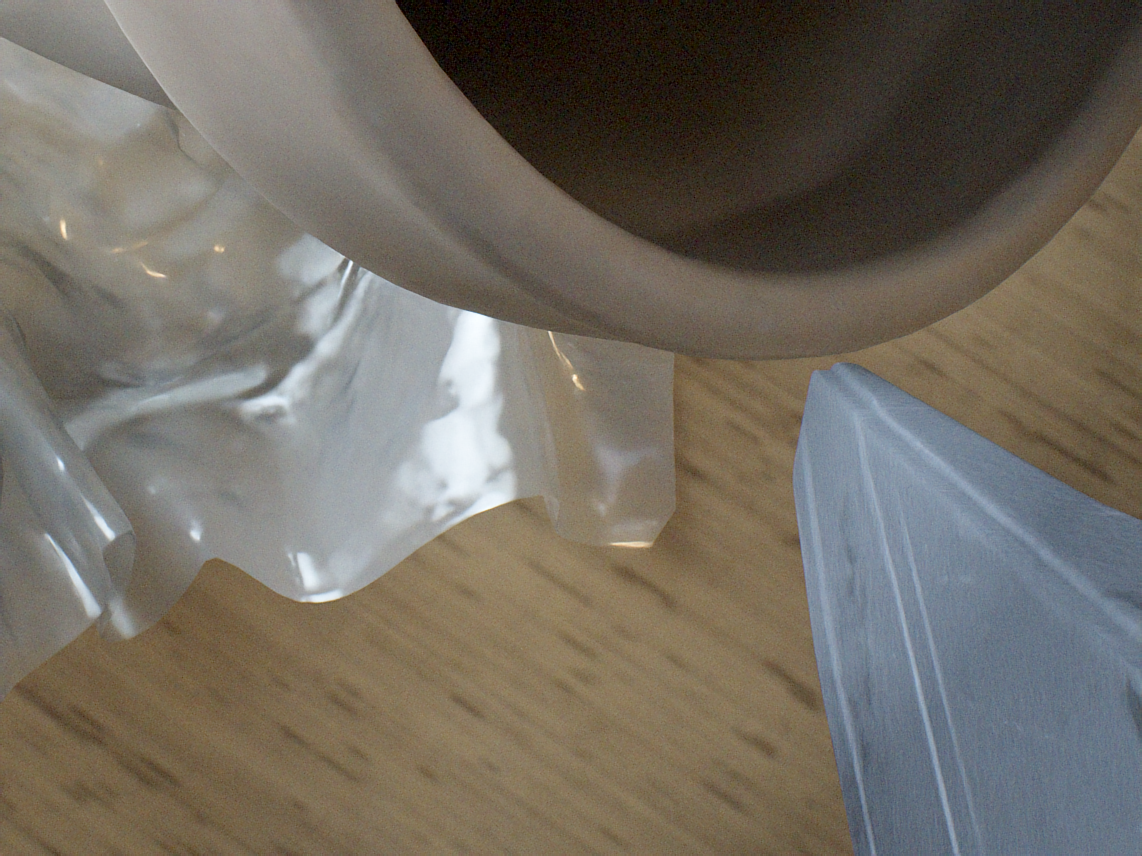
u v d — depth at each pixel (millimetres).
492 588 382
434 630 383
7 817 391
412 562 385
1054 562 106
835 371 150
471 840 379
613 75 216
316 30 148
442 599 383
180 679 389
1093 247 373
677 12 222
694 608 377
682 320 166
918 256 182
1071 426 371
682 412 380
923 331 375
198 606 389
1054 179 191
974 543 114
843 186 198
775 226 192
